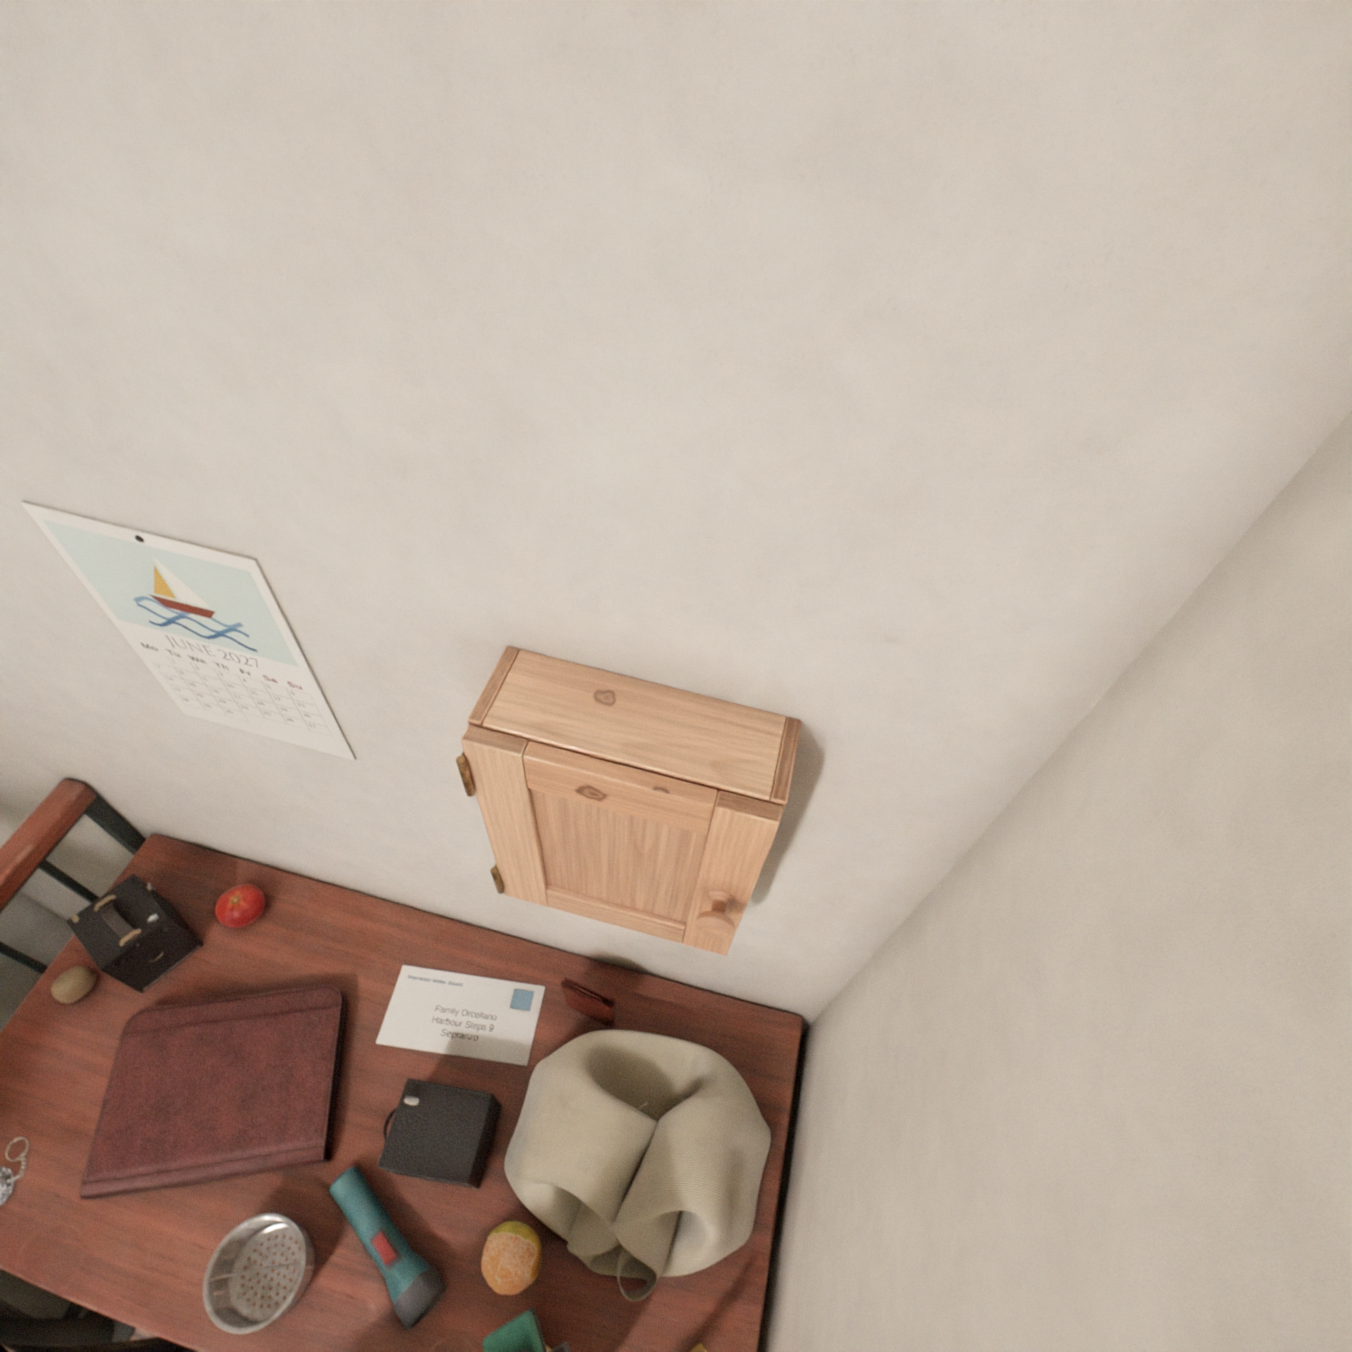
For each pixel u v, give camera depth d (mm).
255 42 298
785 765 536
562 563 495
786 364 355
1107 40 242
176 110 326
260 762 870
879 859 703
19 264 408
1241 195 265
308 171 334
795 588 464
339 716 734
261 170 339
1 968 1912
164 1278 853
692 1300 898
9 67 324
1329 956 257
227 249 373
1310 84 238
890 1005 765
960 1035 565
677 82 278
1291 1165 251
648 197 312
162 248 381
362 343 399
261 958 1089
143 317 417
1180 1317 281
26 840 1011
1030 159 272
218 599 617
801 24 257
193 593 619
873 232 302
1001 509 388
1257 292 287
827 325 336
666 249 326
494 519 478
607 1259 905
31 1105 942
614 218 321
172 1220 888
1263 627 335
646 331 358
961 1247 475
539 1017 1083
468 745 525
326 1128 938
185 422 474
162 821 1141
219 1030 992
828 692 533
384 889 1135
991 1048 506
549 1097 927
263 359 421
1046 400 339
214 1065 965
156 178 352
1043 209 283
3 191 375
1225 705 348
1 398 495
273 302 391
